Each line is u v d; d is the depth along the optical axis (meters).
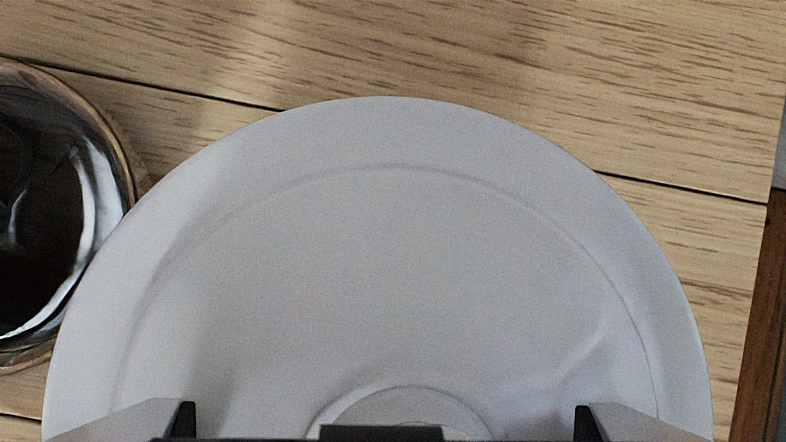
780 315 1.270
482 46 0.405
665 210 0.407
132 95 0.395
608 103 0.407
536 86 0.406
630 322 0.198
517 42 0.406
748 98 0.411
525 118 0.405
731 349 0.407
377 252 0.182
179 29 0.397
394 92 0.402
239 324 0.180
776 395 1.267
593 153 0.406
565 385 0.180
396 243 0.184
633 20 0.409
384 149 0.199
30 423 0.389
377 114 0.200
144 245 0.196
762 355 1.267
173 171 0.198
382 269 0.180
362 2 0.402
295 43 0.400
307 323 0.175
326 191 0.191
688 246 0.407
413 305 0.175
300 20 0.401
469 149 0.201
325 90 0.400
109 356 0.195
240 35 0.399
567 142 0.406
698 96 0.410
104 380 0.195
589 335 0.190
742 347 0.408
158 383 0.186
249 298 0.182
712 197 0.409
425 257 0.182
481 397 0.172
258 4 0.400
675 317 0.205
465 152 0.200
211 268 0.189
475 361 0.173
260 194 0.195
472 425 0.170
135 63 0.396
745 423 1.263
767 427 1.266
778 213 1.274
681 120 0.409
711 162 0.409
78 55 0.395
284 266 0.183
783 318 1.277
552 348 0.182
